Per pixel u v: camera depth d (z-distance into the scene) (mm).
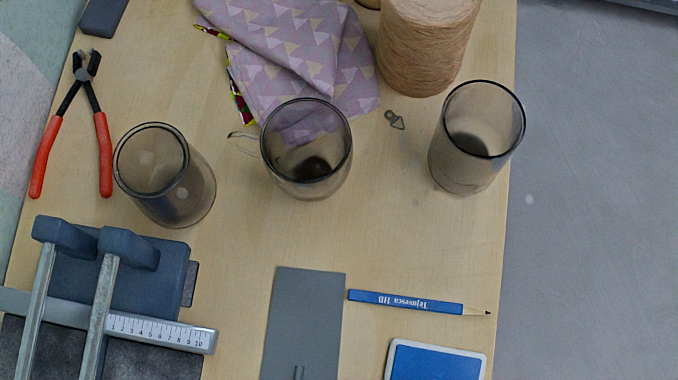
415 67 631
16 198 673
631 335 1367
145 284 616
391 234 654
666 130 1512
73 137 694
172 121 696
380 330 626
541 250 1431
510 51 714
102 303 520
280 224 660
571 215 1454
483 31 722
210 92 706
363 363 617
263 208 665
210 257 651
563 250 1430
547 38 1592
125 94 708
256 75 690
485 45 716
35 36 662
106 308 522
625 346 1361
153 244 628
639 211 1452
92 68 701
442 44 584
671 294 1392
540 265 1421
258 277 644
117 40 730
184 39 727
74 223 665
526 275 1416
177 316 621
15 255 655
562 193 1470
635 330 1370
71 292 615
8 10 598
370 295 630
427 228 655
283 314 629
